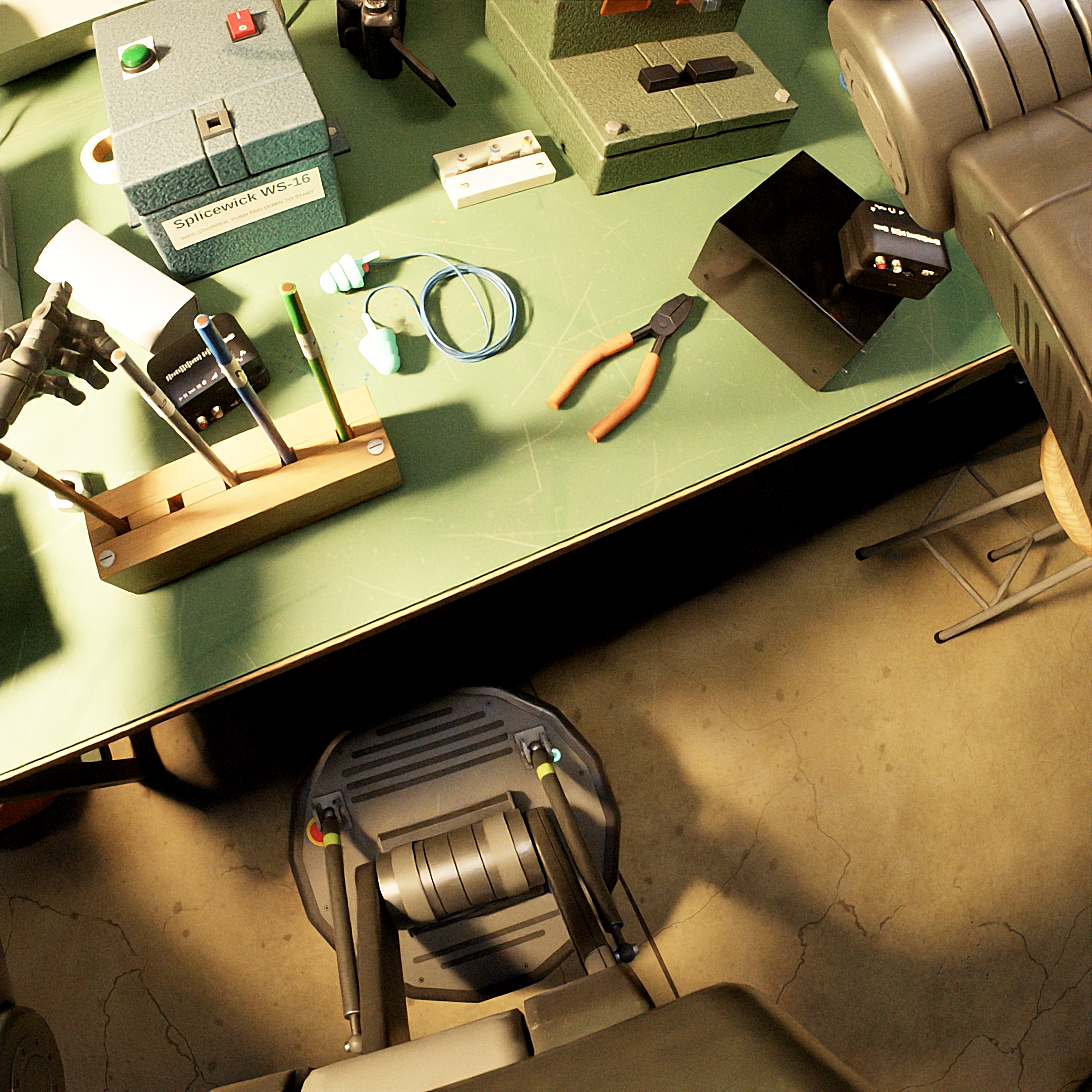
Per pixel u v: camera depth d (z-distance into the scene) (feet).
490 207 1.974
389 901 2.801
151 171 1.419
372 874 2.898
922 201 0.677
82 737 1.448
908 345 1.989
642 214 2.021
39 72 2.022
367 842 3.208
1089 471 0.497
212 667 1.532
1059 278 0.457
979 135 0.574
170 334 1.687
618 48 1.944
